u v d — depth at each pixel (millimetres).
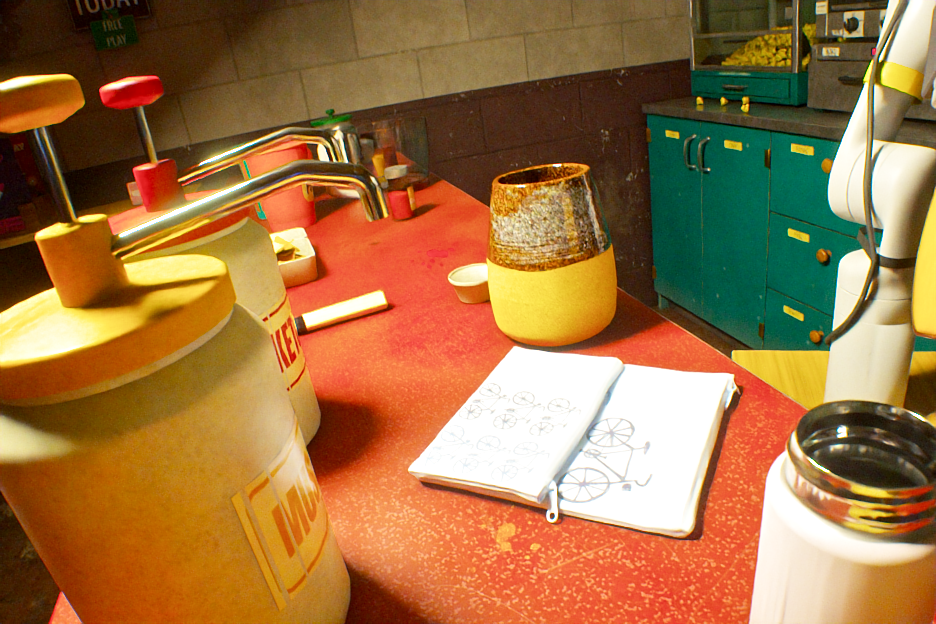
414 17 2035
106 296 245
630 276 2670
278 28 1916
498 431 456
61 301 243
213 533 243
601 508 373
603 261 566
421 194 1295
